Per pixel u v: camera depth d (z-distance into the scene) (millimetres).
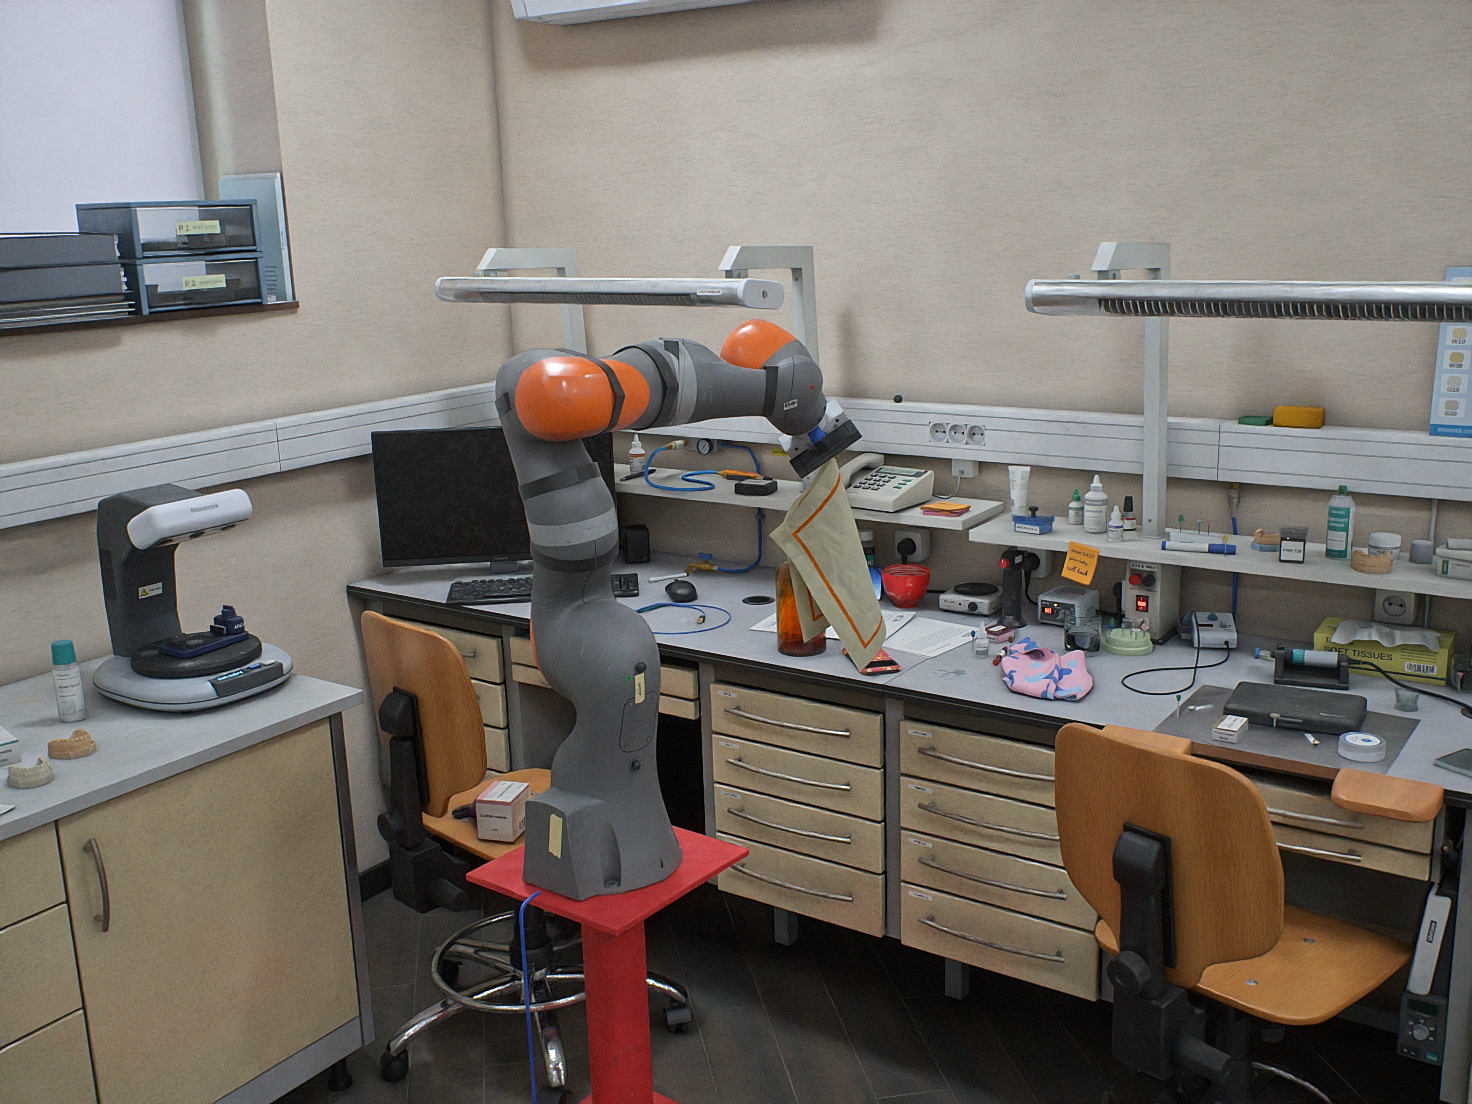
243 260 3162
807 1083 2860
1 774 2389
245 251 3209
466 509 3458
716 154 3414
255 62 3229
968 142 3047
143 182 3231
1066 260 2979
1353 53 2593
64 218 3091
